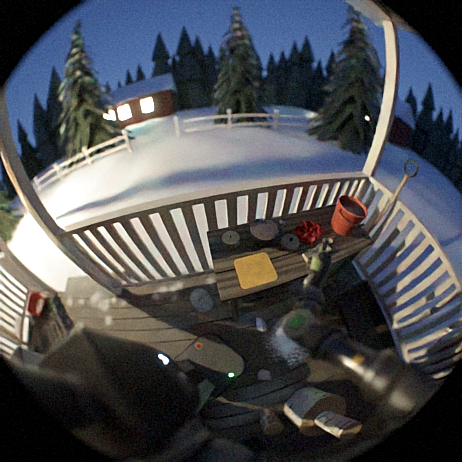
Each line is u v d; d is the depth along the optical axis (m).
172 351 0.942
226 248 0.803
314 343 0.174
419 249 0.586
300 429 0.270
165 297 1.289
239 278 0.679
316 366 0.783
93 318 1.032
